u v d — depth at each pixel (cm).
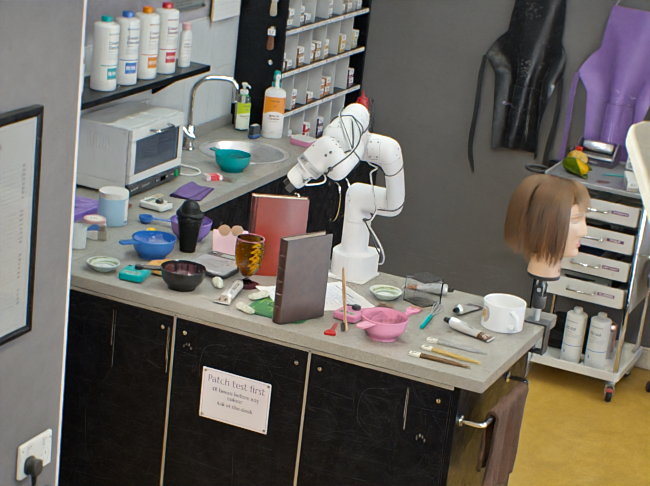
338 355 458.2
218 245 517.6
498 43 711.9
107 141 557.6
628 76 691.6
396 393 454.3
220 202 578.2
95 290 484.1
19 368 341.8
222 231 518.6
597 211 662.6
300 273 464.1
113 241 517.9
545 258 474.9
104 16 542.1
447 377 446.8
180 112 633.1
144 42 565.8
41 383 351.3
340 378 459.9
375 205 498.5
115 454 497.2
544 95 706.1
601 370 682.8
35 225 330.8
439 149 738.0
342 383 460.1
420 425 454.0
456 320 476.1
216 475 484.9
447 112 731.9
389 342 462.8
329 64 710.4
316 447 468.9
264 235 498.9
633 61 689.4
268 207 496.0
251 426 475.5
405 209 752.3
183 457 487.8
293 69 670.6
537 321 490.2
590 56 697.6
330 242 467.6
